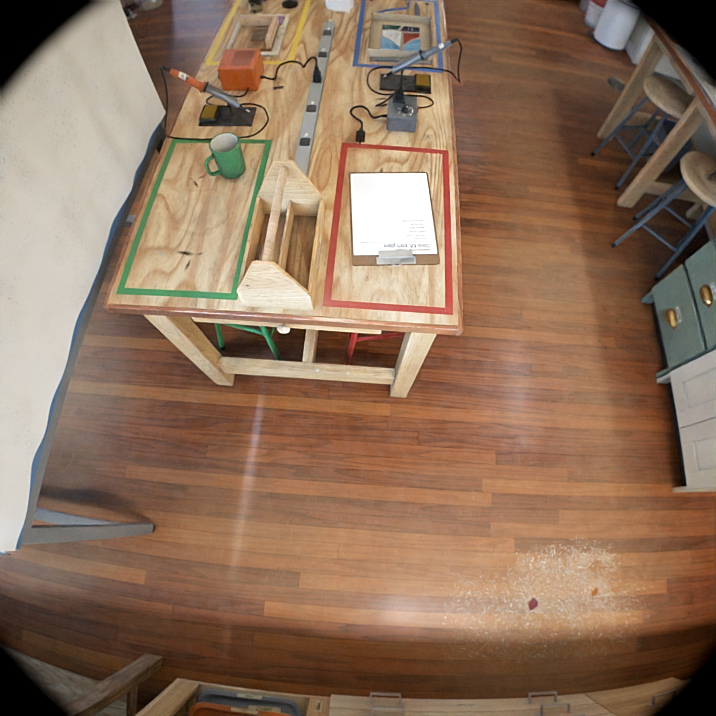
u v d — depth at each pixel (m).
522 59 2.550
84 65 0.823
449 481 1.578
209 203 1.062
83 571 1.422
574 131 2.297
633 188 1.958
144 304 0.952
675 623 1.384
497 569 1.467
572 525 1.525
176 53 2.516
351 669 1.341
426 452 1.616
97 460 1.573
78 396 1.664
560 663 1.348
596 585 1.445
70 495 1.520
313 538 1.496
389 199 1.070
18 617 1.338
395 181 1.093
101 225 1.019
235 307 0.954
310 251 1.005
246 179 1.093
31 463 0.839
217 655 1.344
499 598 1.431
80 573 1.419
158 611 1.387
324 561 1.469
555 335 1.808
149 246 1.011
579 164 2.195
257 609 1.404
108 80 0.926
